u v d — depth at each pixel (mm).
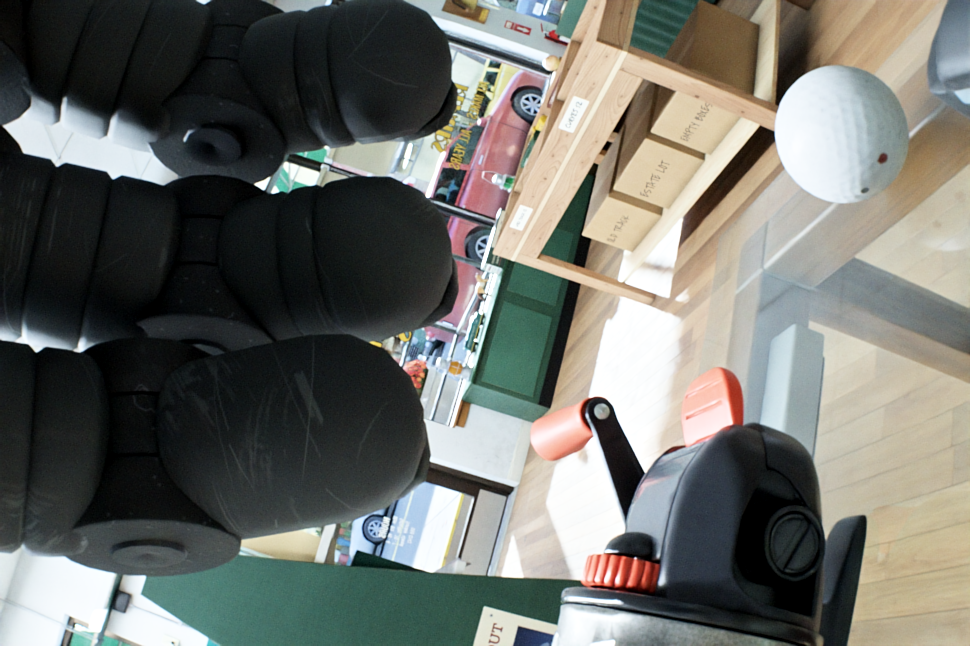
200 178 91
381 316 87
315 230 84
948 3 143
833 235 320
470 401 5981
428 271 87
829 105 218
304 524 73
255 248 85
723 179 3502
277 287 85
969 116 160
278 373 70
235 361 72
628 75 2662
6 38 77
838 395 2002
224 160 97
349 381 70
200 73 89
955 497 1402
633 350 4098
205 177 91
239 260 85
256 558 1694
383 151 6779
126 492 66
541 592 1791
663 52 4927
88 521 64
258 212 87
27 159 80
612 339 4596
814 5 2924
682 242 3841
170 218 85
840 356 2054
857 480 1781
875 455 1741
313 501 69
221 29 92
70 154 4173
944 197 1742
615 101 2799
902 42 2126
